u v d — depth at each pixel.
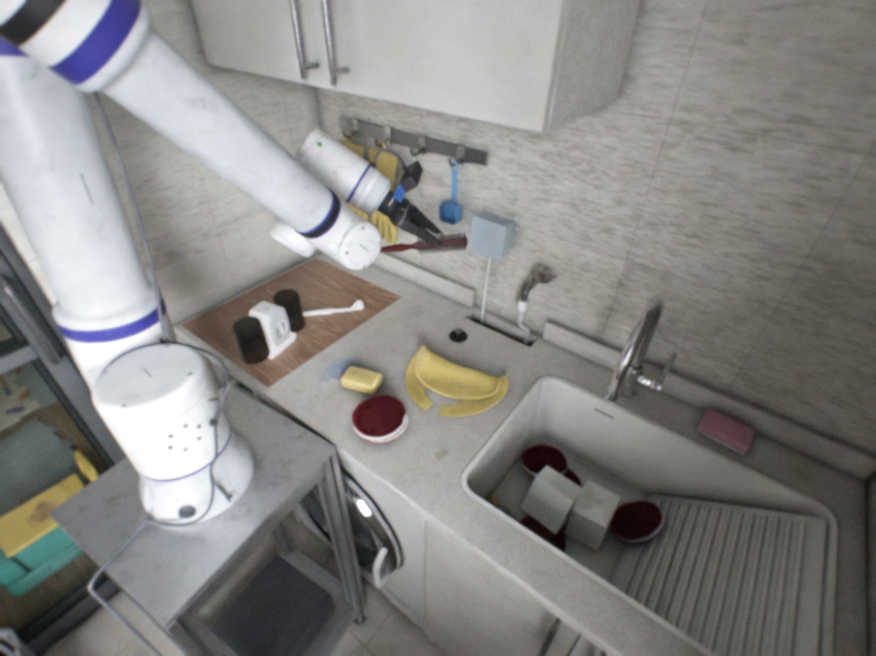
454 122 1.123
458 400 1.078
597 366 1.184
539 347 1.239
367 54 0.794
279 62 0.936
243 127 0.636
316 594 1.328
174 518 0.790
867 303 0.798
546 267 1.161
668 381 1.093
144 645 1.429
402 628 1.482
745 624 0.770
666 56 0.800
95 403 0.666
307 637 1.287
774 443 0.999
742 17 0.717
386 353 1.205
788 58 0.708
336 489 1.031
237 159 0.646
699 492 1.039
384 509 1.152
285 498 0.854
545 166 1.035
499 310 1.339
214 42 1.031
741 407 1.013
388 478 0.908
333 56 0.795
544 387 1.159
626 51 0.821
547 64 0.623
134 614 1.496
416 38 0.723
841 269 0.797
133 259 0.741
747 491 0.965
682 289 0.983
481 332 1.286
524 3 0.603
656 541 0.989
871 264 0.769
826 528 0.861
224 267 1.341
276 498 0.852
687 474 1.037
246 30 0.949
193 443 0.737
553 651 0.909
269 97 1.252
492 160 1.110
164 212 1.145
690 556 0.926
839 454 0.934
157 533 0.794
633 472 1.130
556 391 1.163
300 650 1.275
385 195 0.996
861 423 0.897
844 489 0.912
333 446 0.948
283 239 0.941
